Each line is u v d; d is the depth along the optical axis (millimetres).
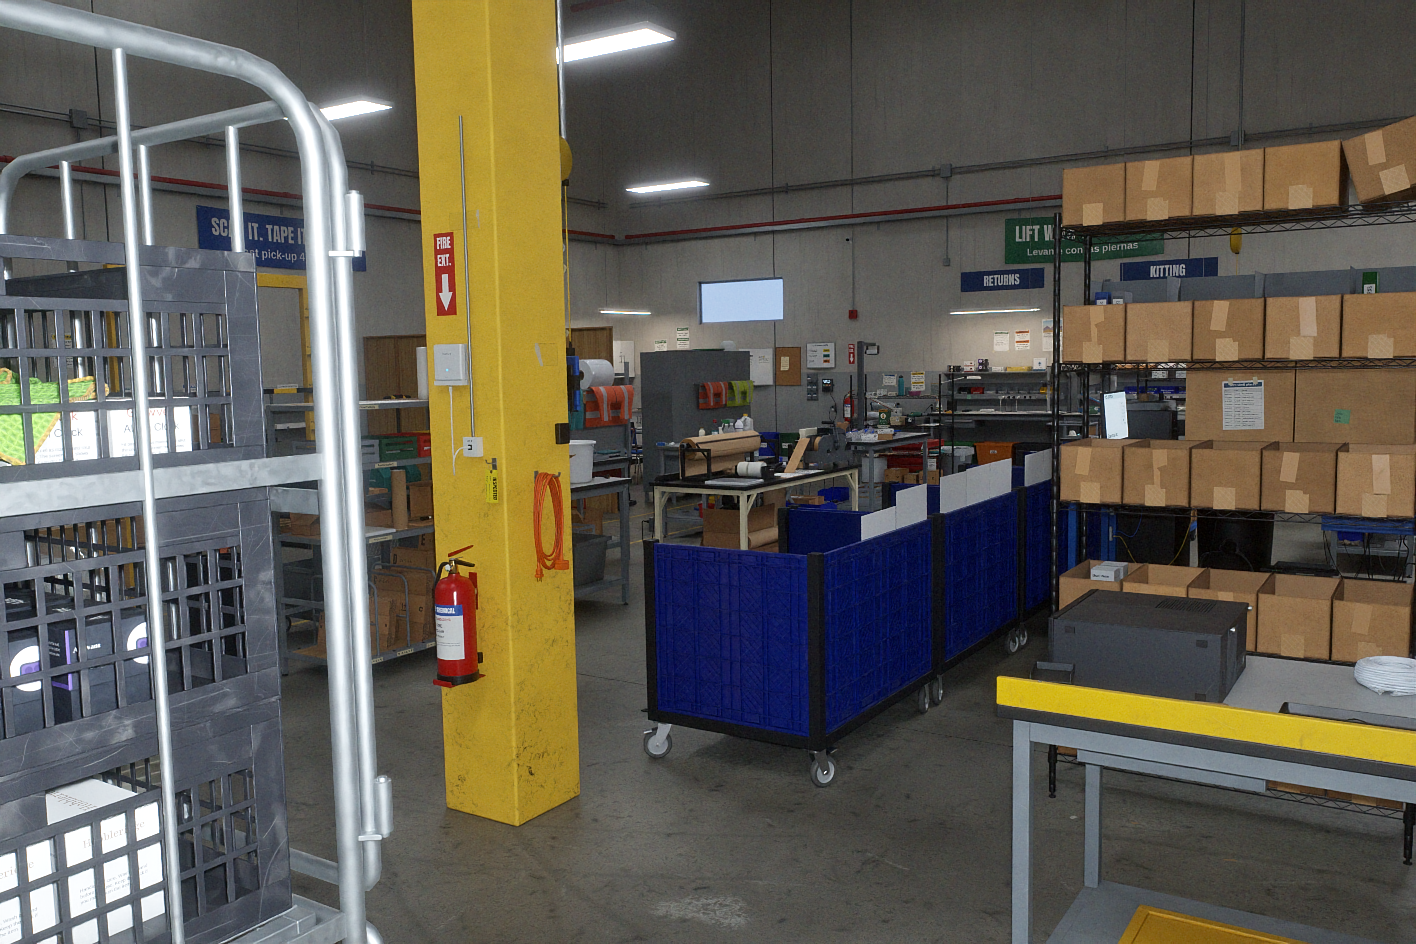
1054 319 4299
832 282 17541
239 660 1152
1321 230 13939
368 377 15190
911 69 16552
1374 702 2661
